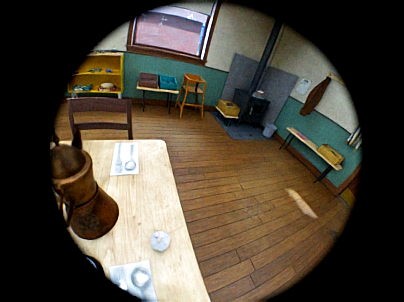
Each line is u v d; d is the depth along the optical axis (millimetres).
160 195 468
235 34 2404
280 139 2979
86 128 801
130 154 548
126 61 2125
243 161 2081
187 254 350
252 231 1240
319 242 1280
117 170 486
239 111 2888
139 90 2528
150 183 494
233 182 1679
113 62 2029
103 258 282
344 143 1871
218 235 1139
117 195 423
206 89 2996
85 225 279
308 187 2004
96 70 1886
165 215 419
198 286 297
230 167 1888
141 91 2554
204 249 1024
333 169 2046
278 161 2360
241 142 2537
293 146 2717
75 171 217
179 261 332
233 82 3064
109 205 338
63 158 199
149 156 597
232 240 1132
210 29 2213
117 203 403
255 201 1534
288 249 1167
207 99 3166
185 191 1400
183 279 302
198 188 1472
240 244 1120
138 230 363
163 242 325
